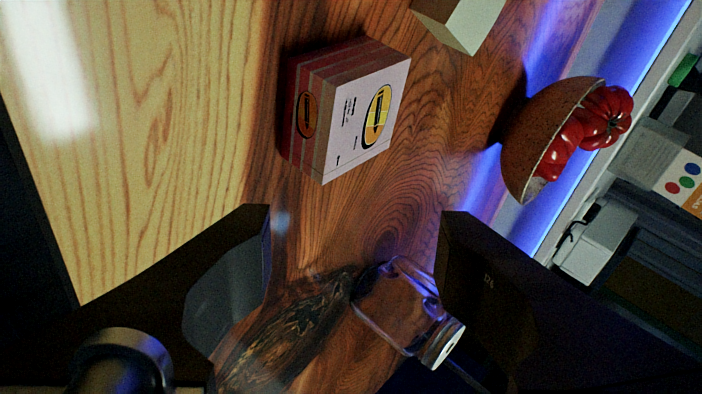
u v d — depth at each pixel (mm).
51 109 206
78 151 226
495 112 679
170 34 229
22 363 89
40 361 90
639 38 883
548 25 647
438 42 437
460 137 624
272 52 286
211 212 323
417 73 438
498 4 401
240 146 309
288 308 505
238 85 279
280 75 302
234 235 137
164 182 277
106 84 218
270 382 584
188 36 237
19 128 200
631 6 871
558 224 1087
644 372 94
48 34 189
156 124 251
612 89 704
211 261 124
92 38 203
